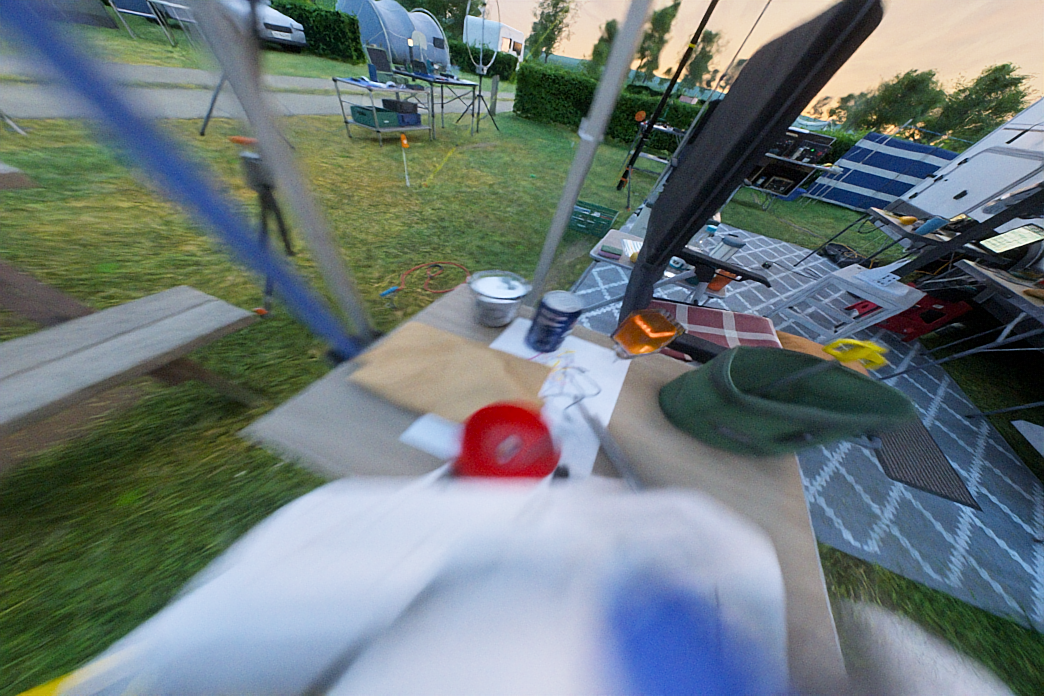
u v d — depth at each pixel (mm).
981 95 32547
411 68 3424
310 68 6733
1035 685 791
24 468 754
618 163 4974
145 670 70
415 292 1550
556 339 405
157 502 754
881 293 1529
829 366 306
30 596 610
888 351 1960
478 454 203
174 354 653
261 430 298
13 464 758
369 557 96
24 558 646
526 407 218
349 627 79
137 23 7073
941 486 1217
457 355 392
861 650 58
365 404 337
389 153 3166
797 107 328
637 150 3300
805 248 3302
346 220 1977
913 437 1397
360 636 79
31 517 683
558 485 186
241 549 98
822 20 302
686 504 139
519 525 118
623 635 50
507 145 4502
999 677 794
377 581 86
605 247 1219
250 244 198
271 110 221
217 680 68
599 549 107
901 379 1742
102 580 643
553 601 90
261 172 642
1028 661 832
